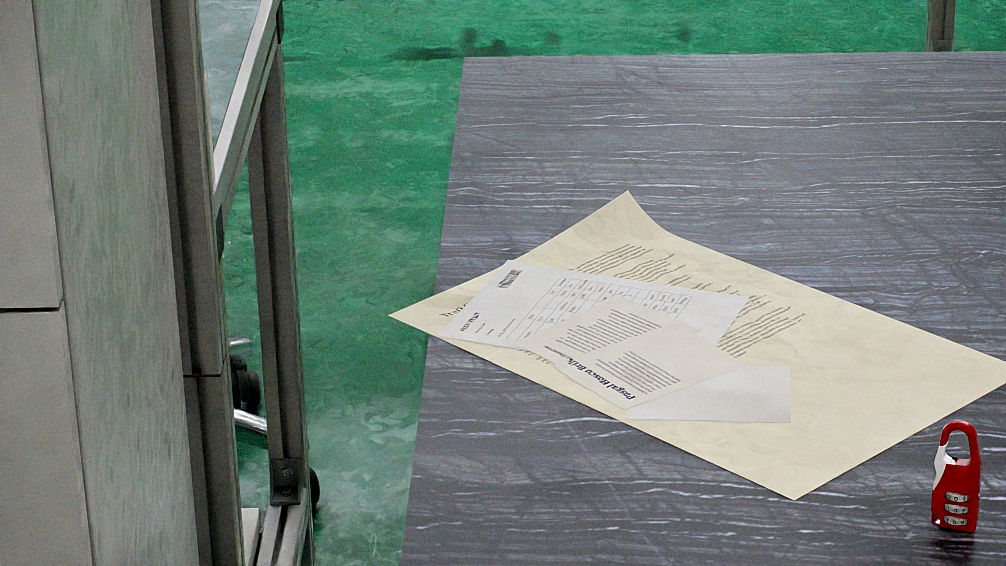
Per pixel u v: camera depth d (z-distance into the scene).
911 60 2.501
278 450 2.764
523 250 2.107
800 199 2.192
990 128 2.332
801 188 2.214
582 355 1.922
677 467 1.766
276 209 2.640
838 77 2.462
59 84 1.543
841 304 1.998
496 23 4.835
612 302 2.007
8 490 1.596
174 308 1.991
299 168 4.194
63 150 1.553
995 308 1.986
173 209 2.008
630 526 1.695
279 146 2.609
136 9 1.831
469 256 2.098
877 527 1.686
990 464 1.761
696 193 2.209
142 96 1.852
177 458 1.995
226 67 2.324
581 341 1.945
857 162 2.265
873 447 1.785
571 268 2.071
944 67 2.481
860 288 2.025
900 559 1.649
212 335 2.056
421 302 2.018
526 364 1.915
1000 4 4.872
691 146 2.308
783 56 2.520
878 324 1.964
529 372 1.902
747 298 2.009
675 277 2.050
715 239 2.119
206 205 2.007
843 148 2.296
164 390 1.935
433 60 4.655
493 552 1.668
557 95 2.434
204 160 1.995
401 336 3.612
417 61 4.652
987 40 4.688
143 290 1.844
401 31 4.805
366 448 3.312
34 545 1.613
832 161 2.268
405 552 1.670
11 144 1.495
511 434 1.815
